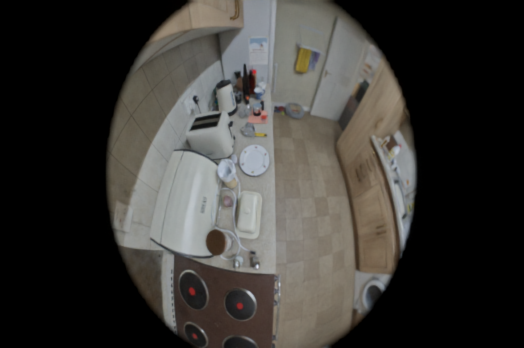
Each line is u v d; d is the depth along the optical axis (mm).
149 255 229
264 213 487
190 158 402
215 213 453
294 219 1329
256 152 621
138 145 224
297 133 1988
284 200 1438
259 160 598
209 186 435
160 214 280
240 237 438
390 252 414
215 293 320
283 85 1951
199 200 378
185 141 565
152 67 193
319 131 2063
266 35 655
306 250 1151
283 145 1842
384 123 644
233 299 312
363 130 1014
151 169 307
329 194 1471
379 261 530
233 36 649
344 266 986
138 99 179
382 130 727
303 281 978
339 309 689
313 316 725
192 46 397
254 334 234
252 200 450
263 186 543
